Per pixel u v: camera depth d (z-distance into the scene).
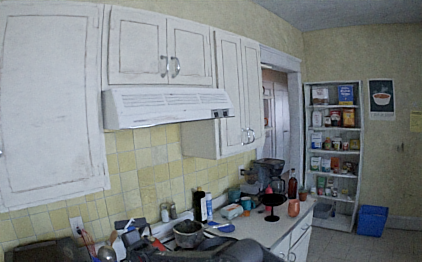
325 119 2.746
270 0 2.022
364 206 2.591
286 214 1.562
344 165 2.728
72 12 0.662
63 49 0.663
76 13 0.674
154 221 1.353
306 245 1.750
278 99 5.301
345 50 2.615
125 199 1.212
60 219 0.927
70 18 0.661
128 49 0.859
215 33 1.222
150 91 0.862
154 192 1.354
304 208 1.617
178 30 1.036
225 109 1.115
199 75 1.146
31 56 0.575
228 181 1.856
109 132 1.140
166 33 0.991
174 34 1.021
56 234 0.902
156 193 1.367
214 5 1.667
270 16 2.318
